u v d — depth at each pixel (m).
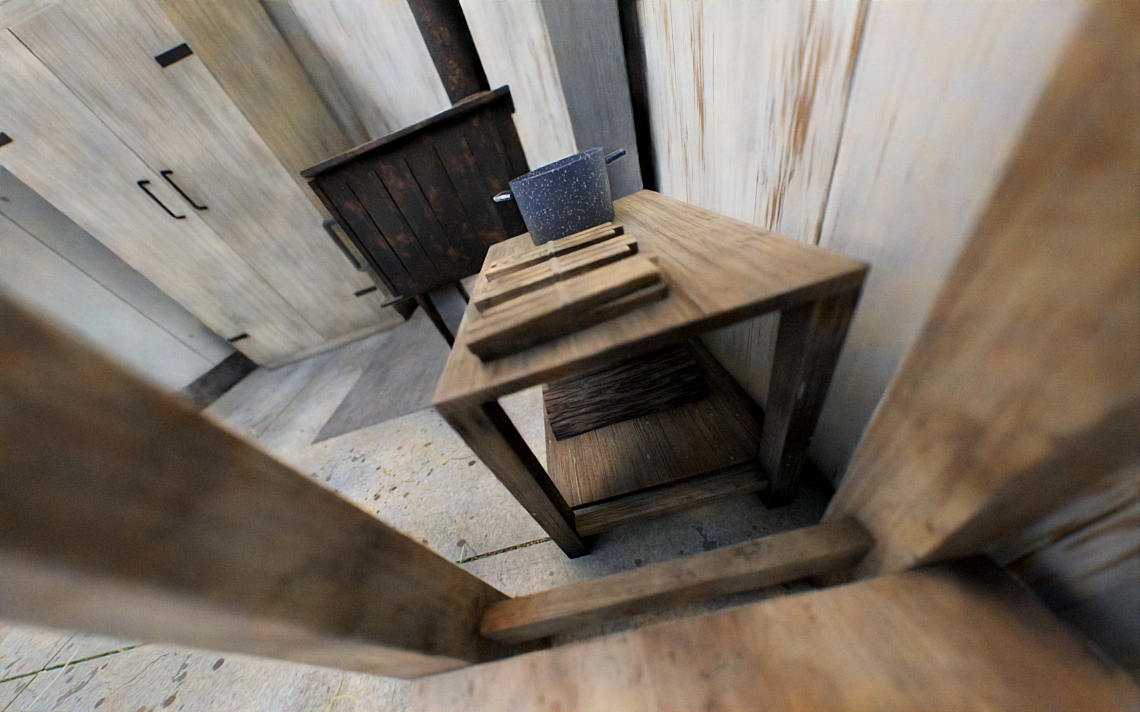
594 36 0.711
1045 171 0.114
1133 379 0.110
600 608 0.291
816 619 0.229
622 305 0.281
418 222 0.957
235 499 0.153
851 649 0.213
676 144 0.614
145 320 1.581
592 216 0.490
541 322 0.277
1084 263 0.112
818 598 0.237
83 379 0.120
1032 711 0.176
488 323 0.292
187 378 1.667
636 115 0.768
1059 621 0.196
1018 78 0.180
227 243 1.411
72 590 0.111
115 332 1.467
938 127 0.222
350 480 0.861
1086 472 0.156
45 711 0.605
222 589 0.139
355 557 0.204
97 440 0.119
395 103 1.726
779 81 0.338
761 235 0.326
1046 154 0.112
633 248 0.349
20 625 0.123
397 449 0.904
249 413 1.456
